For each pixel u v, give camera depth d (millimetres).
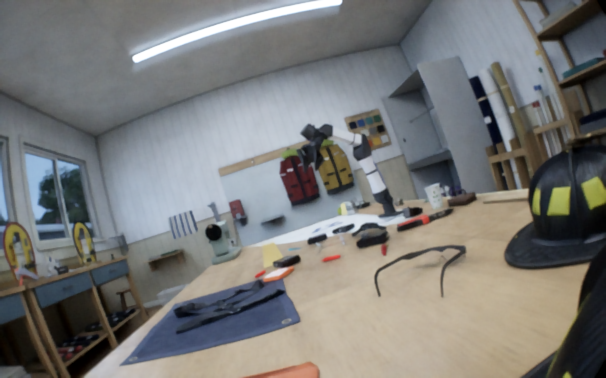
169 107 4518
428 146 4714
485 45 2919
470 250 651
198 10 2588
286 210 4512
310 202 4543
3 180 2107
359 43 4500
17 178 2260
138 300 3233
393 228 1326
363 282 748
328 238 1721
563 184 390
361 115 4688
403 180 4674
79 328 2551
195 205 4438
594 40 1421
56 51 2113
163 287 4308
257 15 2969
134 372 517
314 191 4436
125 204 4360
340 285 791
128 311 2976
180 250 4327
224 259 2170
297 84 4675
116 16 2142
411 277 651
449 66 3477
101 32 2241
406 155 4675
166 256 4097
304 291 846
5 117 2147
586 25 1435
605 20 1198
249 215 4472
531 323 277
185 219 3988
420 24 4010
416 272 670
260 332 619
